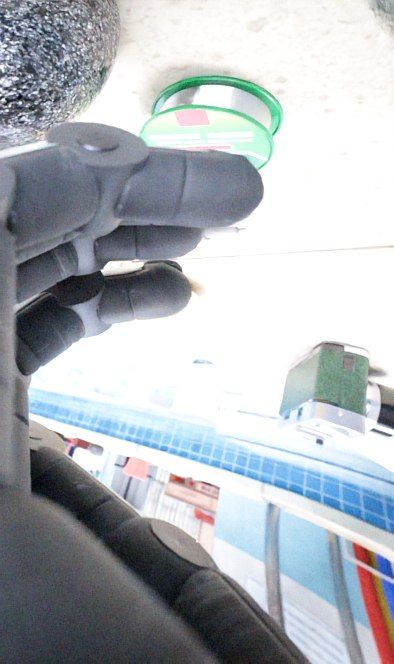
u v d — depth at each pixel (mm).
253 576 4425
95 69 165
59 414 2804
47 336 146
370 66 173
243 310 395
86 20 159
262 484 1899
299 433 430
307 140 211
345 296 320
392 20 167
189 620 99
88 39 160
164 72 204
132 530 115
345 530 1706
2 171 77
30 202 77
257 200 90
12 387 54
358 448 678
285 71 185
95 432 2540
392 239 253
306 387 398
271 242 293
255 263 322
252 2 165
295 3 161
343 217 250
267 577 1811
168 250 138
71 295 151
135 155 87
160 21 183
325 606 4136
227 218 91
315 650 4101
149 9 180
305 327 385
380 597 3784
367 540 1669
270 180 243
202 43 186
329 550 2043
